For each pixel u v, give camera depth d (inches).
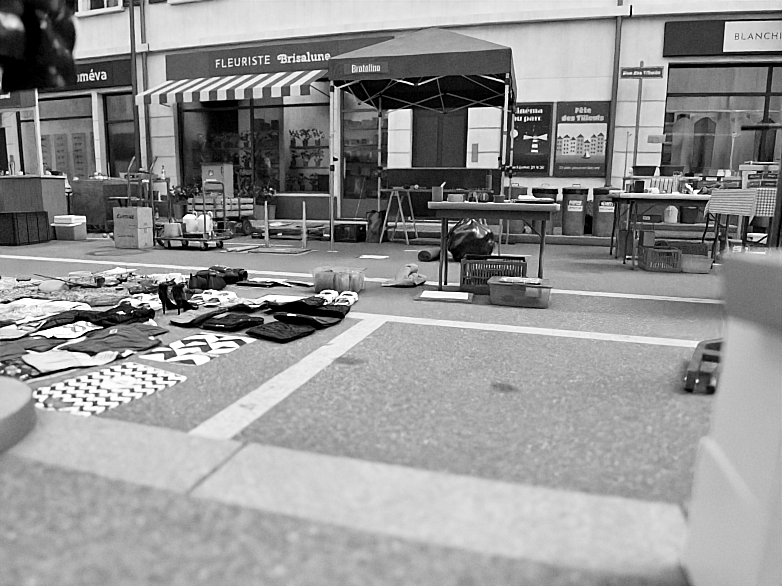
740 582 22.00
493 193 287.76
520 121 377.76
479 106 283.37
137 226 240.12
